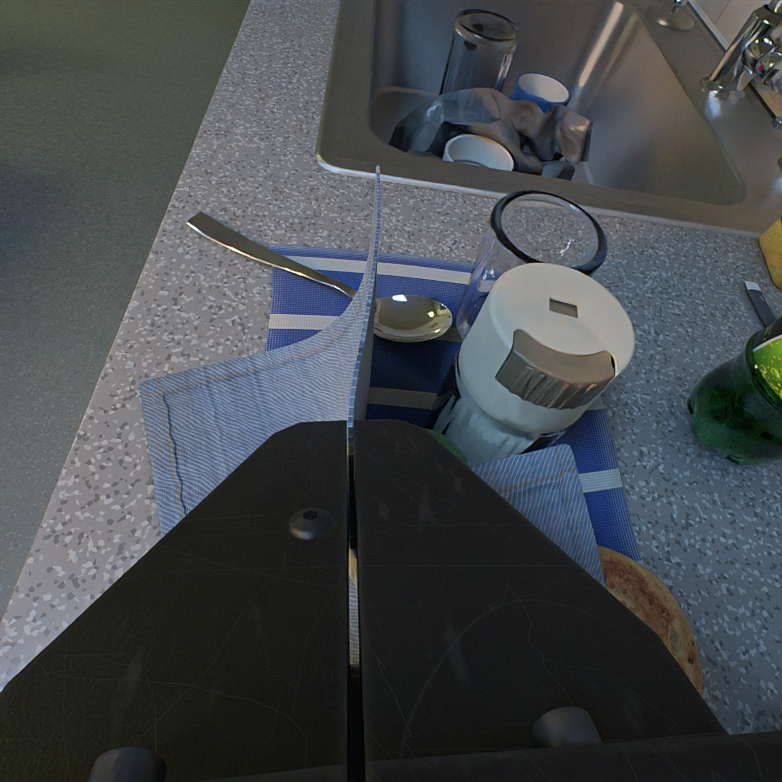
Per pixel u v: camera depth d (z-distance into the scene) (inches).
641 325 13.34
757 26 20.01
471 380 7.55
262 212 13.15
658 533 10.07
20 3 81.13
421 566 2.50
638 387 12.12
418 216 14.18
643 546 9.86
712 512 10.56
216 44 84.86
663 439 11.39
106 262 55.57
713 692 8.60
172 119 71.58
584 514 6.24
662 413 11.80
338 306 11.77
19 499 40.84
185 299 11.18
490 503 3.04
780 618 9.55
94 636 2.09
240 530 2.74
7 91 68.57
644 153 24.44
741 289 14.97
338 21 19.65
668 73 23.45
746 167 19.04
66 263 54.54
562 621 2.21
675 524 10.25
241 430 9.59
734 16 25.45
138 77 75.71
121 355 10.14
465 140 22.50
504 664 1.99
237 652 2.02
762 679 8.87
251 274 11.92
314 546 2.62
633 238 15.42
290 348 10.75
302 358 10.63
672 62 23.45
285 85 16.69
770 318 14.05
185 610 2.22
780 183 18.82
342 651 2.03
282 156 14.58
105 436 9.18
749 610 9.52
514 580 2.43
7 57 72.72
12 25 77.35
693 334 13.50
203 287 11.45
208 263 11.87
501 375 6.86
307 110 16.11
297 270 11.83
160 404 9.63
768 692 8.76
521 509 5.55
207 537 2.69
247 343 10.83
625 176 25.75
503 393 7.04
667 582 9.54
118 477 8.82
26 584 7.71
